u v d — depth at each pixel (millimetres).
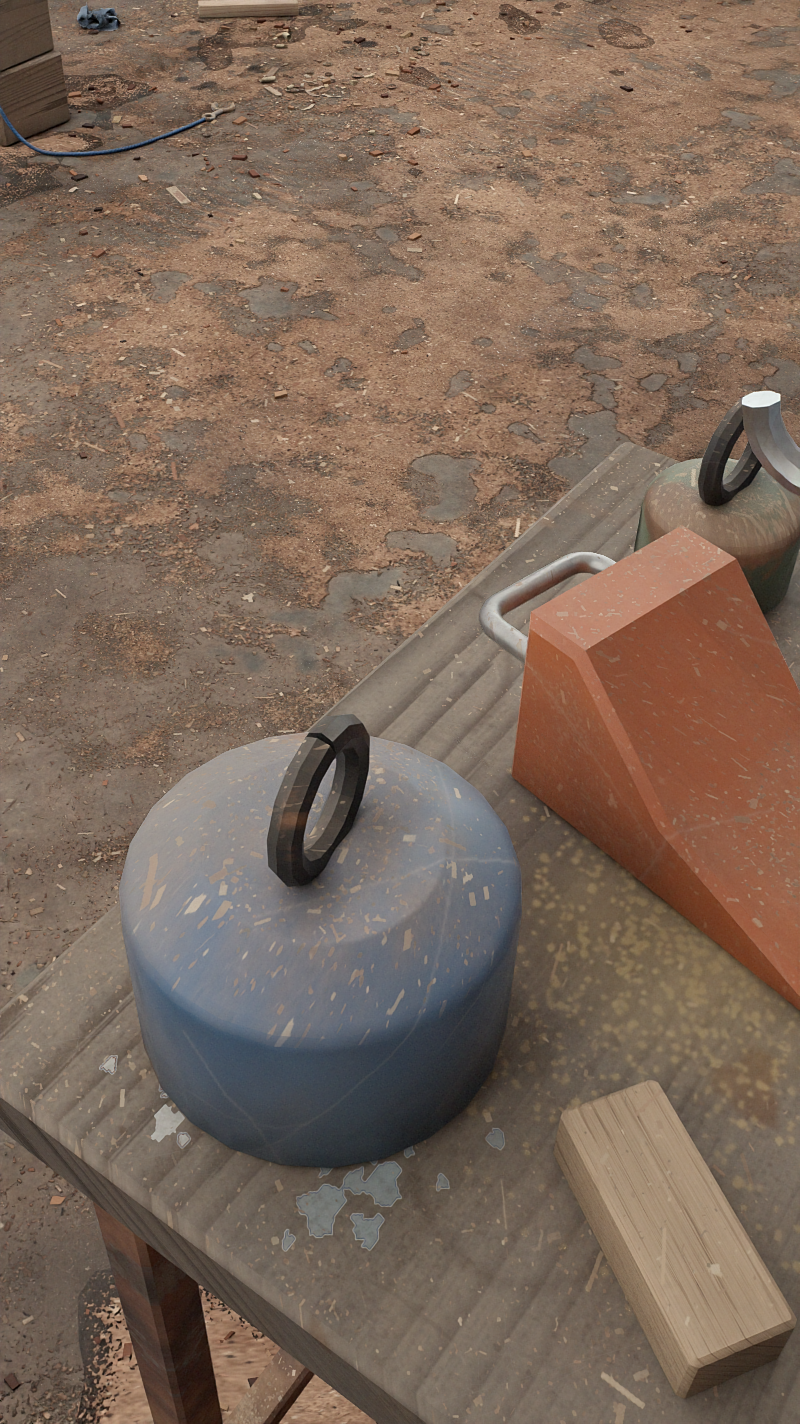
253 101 3207
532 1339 442
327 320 2482
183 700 1770
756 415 451
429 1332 443
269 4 3605
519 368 2378
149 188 2858
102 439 2192
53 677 1795
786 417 2287
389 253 2675
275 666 1820
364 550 2003
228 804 476
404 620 1893
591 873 580
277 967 433
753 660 579
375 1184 479
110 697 1771
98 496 2082
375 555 1995
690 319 2516
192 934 444
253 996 431
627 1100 472
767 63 3466
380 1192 477
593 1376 435
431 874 457
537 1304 450
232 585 1938
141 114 3136
